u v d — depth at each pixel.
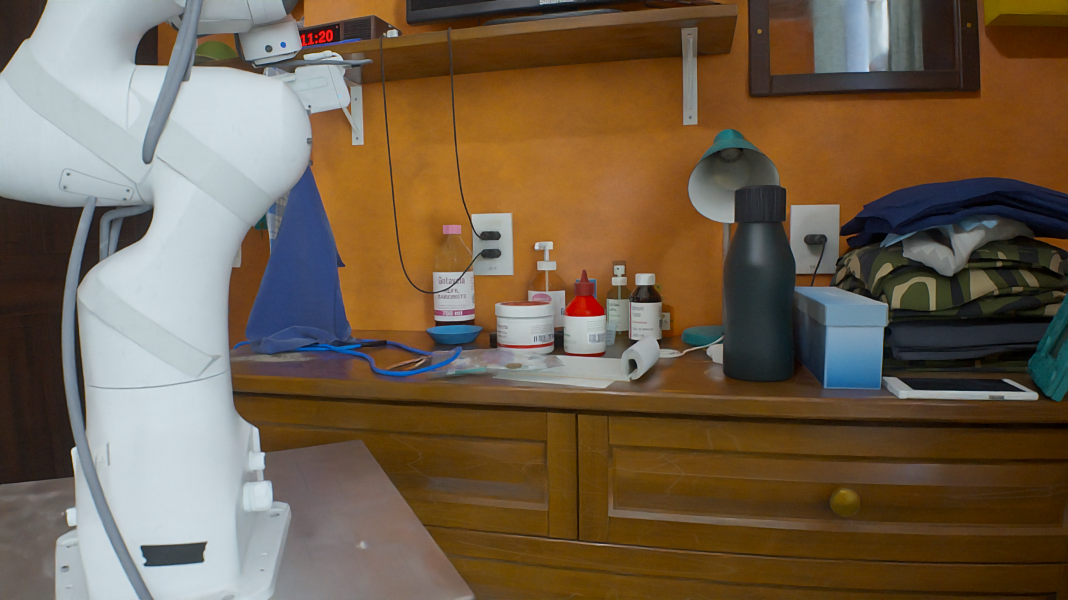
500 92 1.151
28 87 0.381
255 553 0.445
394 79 1.185
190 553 0.382
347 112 1.181
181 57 0.407
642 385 0.716
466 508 0.770
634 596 0.732
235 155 0.442
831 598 0.680
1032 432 0.608
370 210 1.236
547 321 0.920
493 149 1.164
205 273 0.454
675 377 0.755
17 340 1.781
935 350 0.732
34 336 1.833
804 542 0.677
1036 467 0.616
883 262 0.764
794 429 0.668
